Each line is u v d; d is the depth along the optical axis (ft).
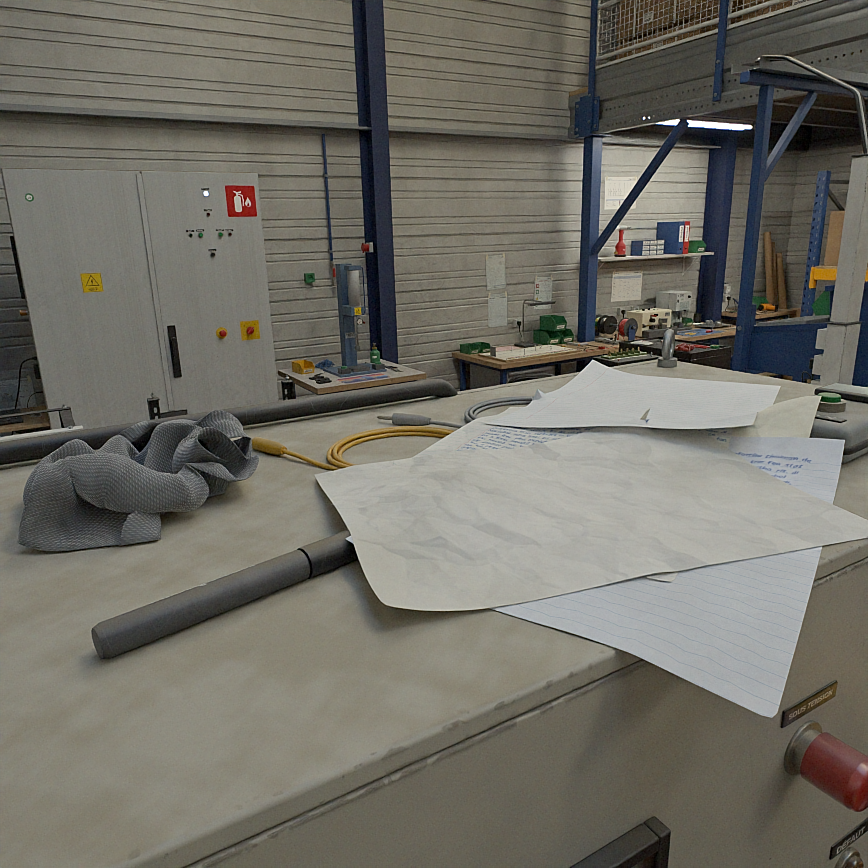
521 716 0.873
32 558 1.261
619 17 19.625
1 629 1.030
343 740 0.783
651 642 0.951
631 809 1.044
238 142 15.802
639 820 1.063
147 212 12.174
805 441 1.610
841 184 24.835
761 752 1.213
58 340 11.928
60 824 0.681
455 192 18.965
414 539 1.211
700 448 1.667
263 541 1.304
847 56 13.558
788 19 14.354
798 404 1.702
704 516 1.339
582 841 0.998
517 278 20.682
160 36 14.534
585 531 1.262
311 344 17.835
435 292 19.355
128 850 0.649
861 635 1.309
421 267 18.948
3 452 1.748
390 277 17.696
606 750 0.977
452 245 19.284
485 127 18.956
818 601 1.192
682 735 1.069
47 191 11.347
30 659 0.954
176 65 14.809
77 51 13.861
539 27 19.094
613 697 0.957
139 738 0.796
